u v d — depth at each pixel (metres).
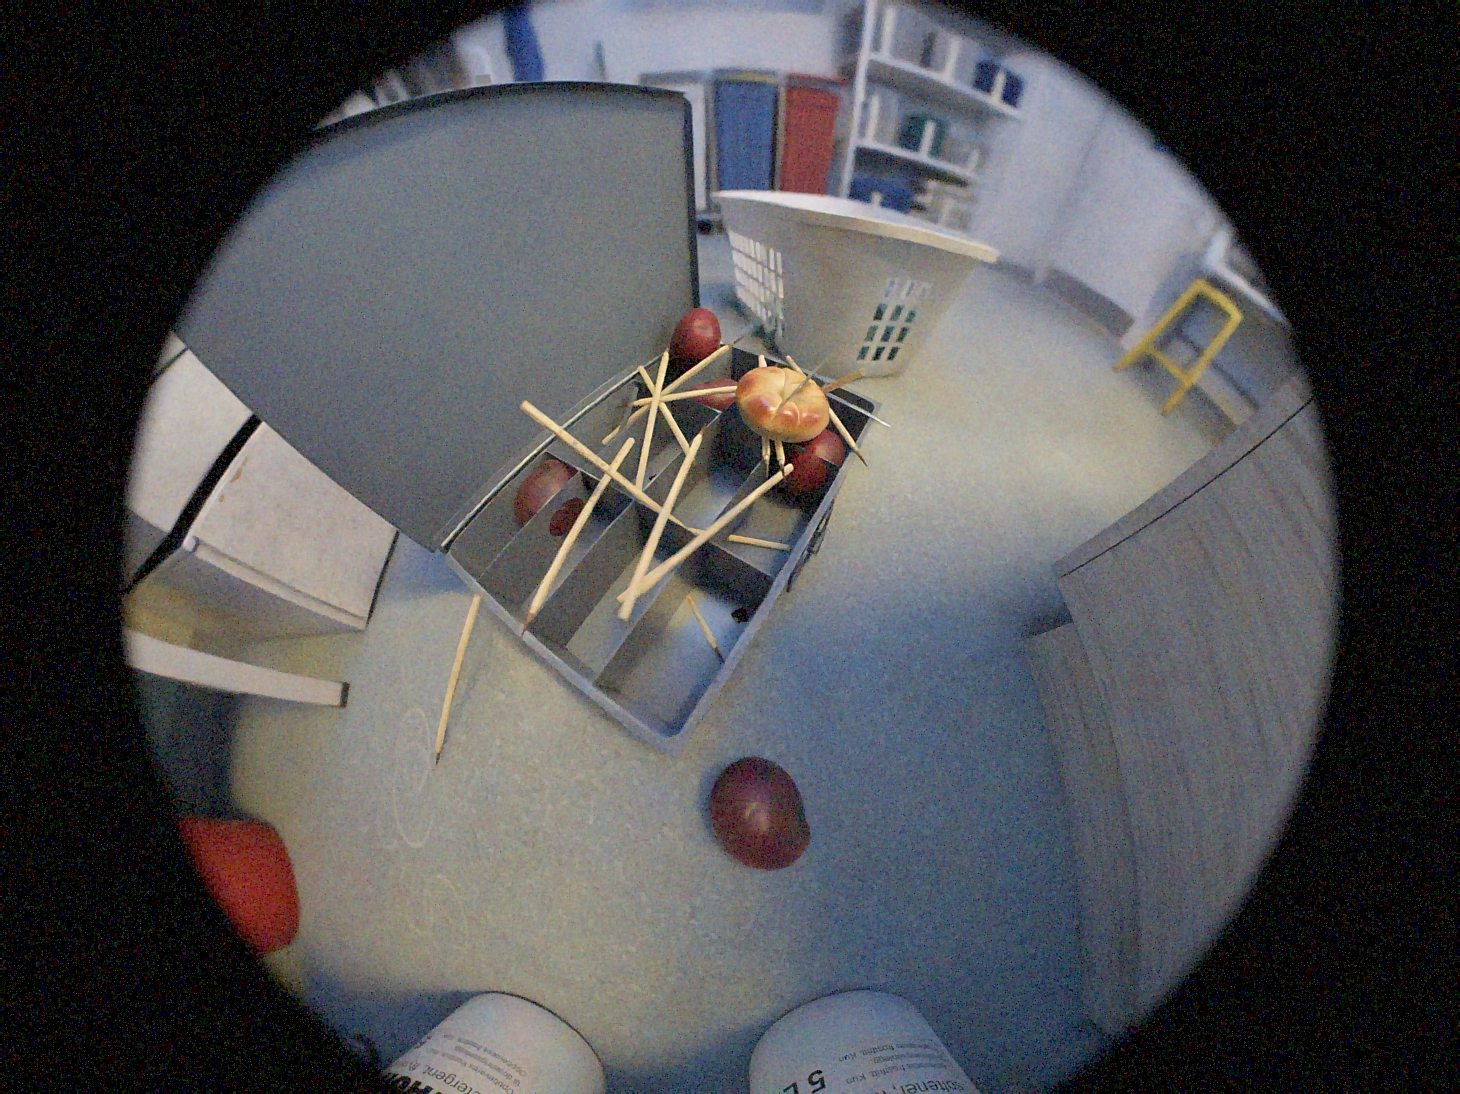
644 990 0.155
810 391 0.287
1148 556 0.144
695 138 0.811
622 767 0.249
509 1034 0.093
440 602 0.318
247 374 0.058
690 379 0.358
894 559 0.341
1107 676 0.182
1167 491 0.123
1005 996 0.120
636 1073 0.106
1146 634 0.147
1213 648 0.093
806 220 0.259
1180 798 0.095
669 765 0.251
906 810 0.227
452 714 0.261
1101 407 0.583
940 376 0.539
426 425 0.184
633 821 0.228
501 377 0.220
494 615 0.312
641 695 0.274
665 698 0.274
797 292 0.380
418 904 0.164
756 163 0.949
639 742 0.260
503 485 0.280
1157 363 0.912
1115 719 0.169
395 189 0.068
